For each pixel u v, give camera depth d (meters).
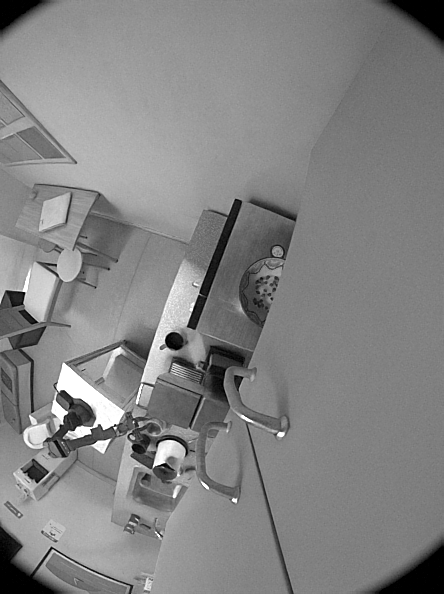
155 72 0.238
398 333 0.061
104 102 0.333
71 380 0.887
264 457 0.121
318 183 0.233
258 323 0.543
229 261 0.619
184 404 0.574
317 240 0.193
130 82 0.266
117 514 0.791
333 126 0.199
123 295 1.803
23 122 0.323
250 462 0.136
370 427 0.053
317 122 0.279
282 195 0.621
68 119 0.390
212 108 0.341
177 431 0.856
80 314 1.792
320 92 0.201
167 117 0.398
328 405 0.089
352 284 0.111
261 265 0.572
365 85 0.091
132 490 0.818
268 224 0.626
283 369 0.170
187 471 0.791
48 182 1.081
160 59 0.199
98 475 1.609
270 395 0.172
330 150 0.203
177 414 0.572
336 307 0.122
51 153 0.616
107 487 1.487
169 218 1.297
